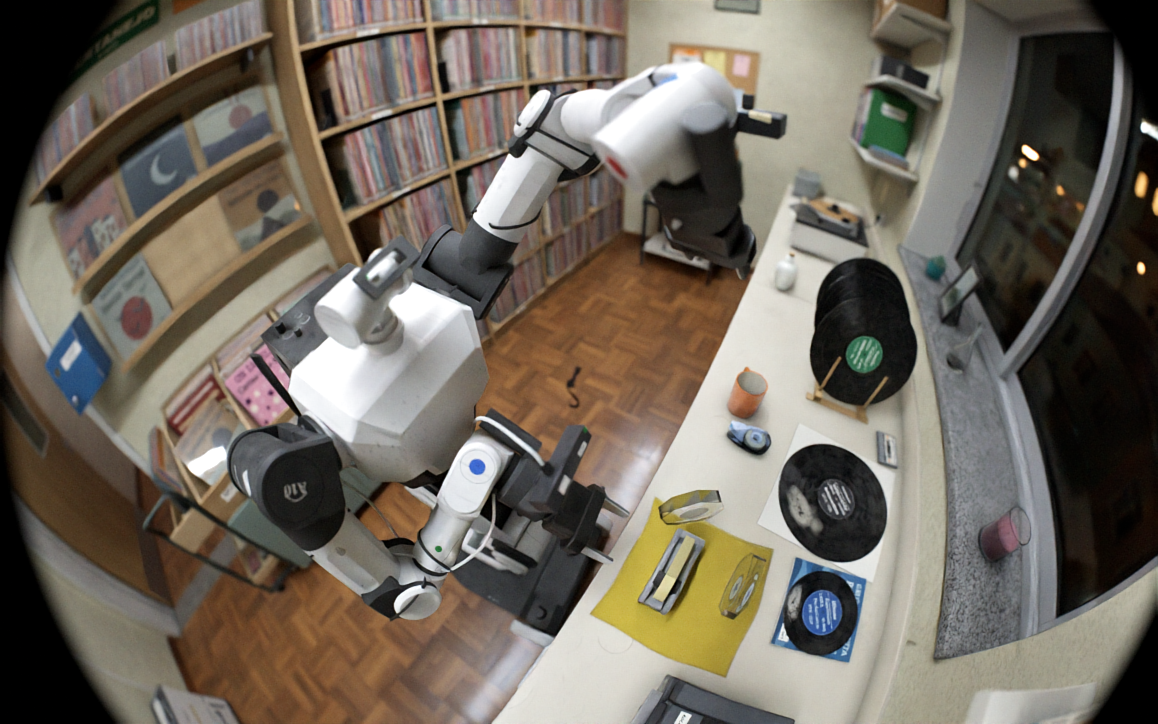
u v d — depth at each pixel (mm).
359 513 1469
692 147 232
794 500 669
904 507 607
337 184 1207
